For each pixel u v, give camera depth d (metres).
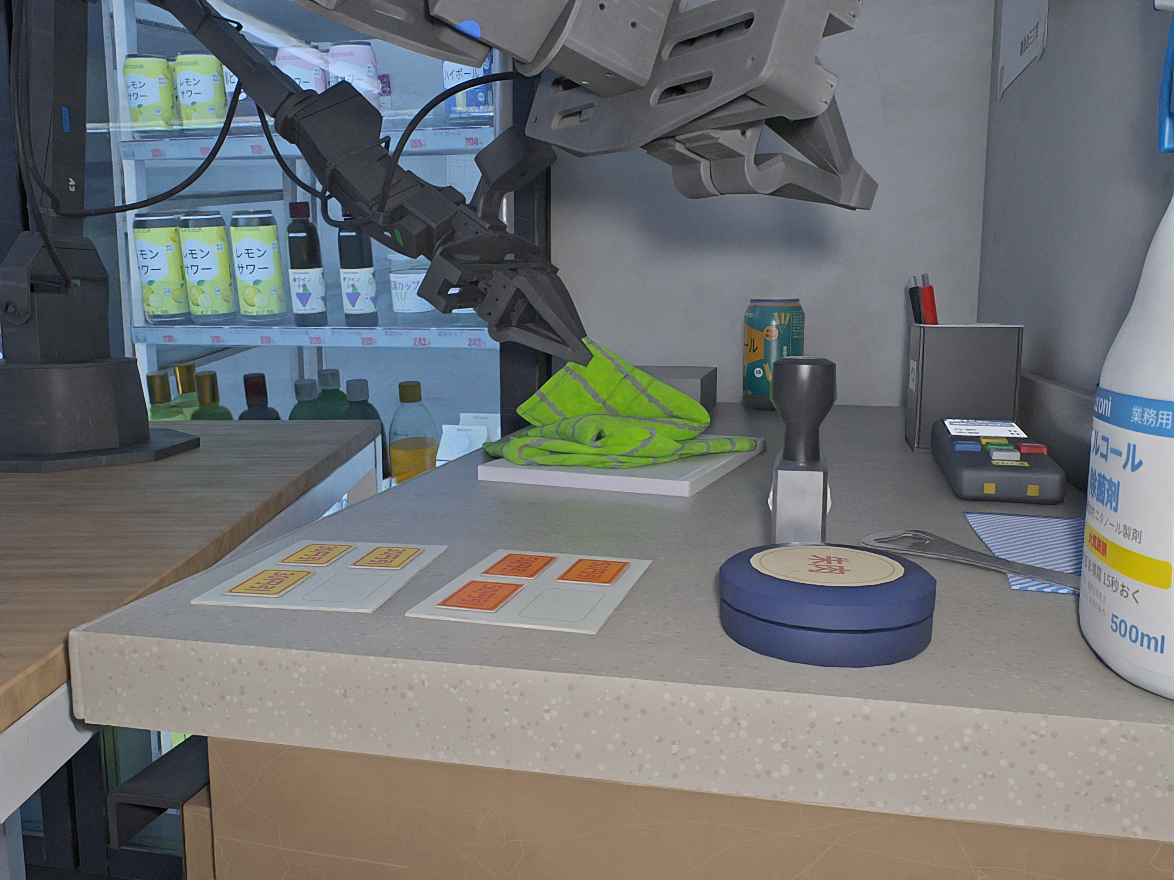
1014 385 0.744
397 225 0.729
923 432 0.764
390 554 0.449
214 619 0.364
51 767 0.372
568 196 1.183
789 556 0.359
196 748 0.409
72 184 0.829
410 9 0.306
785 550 0.368
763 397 1.061
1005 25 0.984
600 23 0.296
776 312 1.045
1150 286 0.304
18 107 0.706
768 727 0.299
